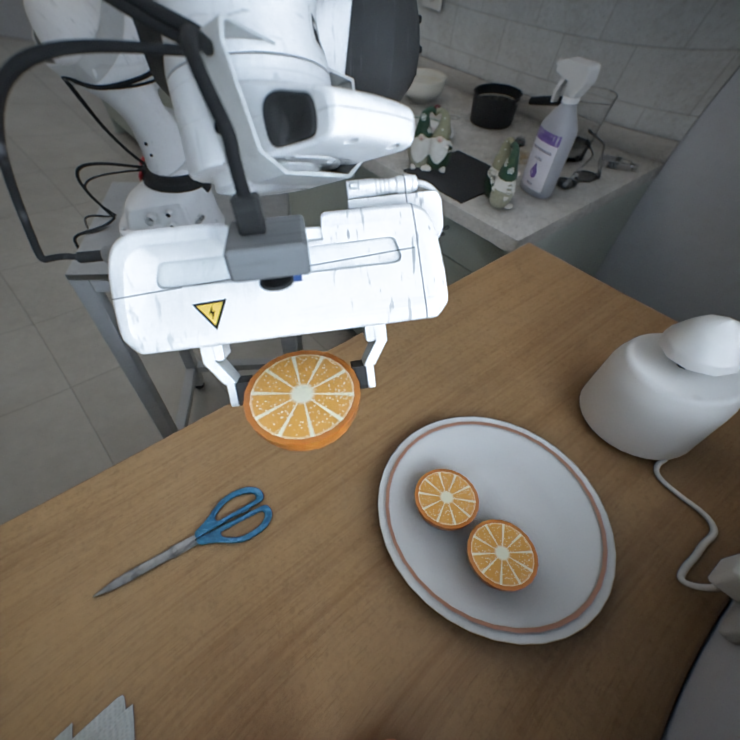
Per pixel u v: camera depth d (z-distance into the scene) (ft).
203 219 3.265
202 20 0.711
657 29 3.921
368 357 0.973
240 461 1.943
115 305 0.860
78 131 10.567
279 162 0.793
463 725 1.416
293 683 1.450
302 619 1.560
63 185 9.038
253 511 1.785
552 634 1.505
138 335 0.884
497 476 1.918
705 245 4.259
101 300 3.196
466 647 1.531
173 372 6.043
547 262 3.010
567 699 1.475
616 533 1.811
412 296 0.919
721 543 1.822
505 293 2.778
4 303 6.774
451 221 3.868
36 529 1.736
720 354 1.671
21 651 1.519
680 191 4.205
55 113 10.995
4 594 1.612
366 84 1.049
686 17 3.814
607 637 1.583
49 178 9.161
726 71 3.762
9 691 1.472
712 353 1.676
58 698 1.451
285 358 0.991
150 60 0.942
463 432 2.011
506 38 4.716
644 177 4.090
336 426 0.878
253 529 1.754
